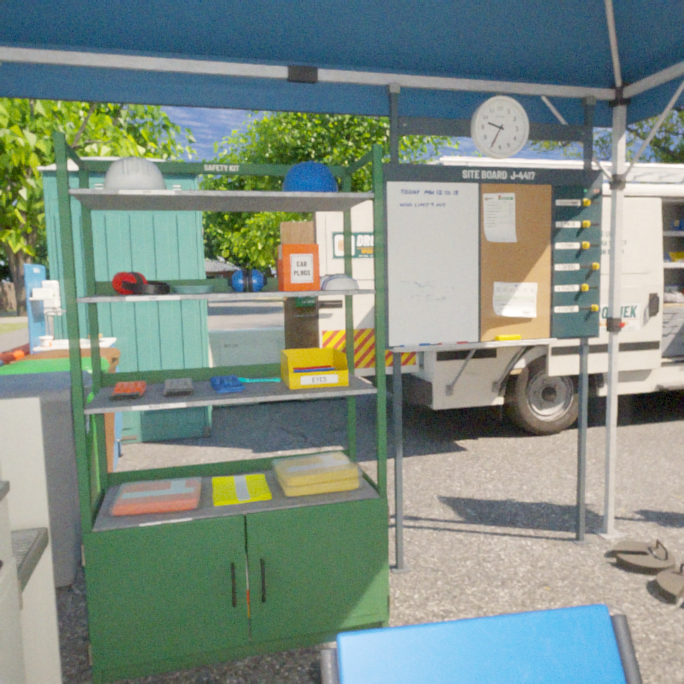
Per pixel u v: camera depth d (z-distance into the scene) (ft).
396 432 8.195
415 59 7.851
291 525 6.420
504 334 8.395
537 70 8.359
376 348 6.566
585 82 8.723
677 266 16.633
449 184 7.968
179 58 7.272
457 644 2.536
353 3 6.894
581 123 8.776
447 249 8.052
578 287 8.623
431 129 7.901
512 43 7.819
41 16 6.543
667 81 8.047
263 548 6.364
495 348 14.472
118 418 13.754
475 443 14.653
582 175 8.484
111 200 6.129
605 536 9.304
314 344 19.152
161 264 15.099
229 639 6.370
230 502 6.581
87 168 6.787
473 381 14.406
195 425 15.732
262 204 6.725
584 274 8.628
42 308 13.345
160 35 6.984
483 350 14.369
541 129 8.314
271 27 7.054
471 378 14.384
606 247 14.881
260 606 6.420
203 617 6.269
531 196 8.295
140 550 6.033
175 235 15.138
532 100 8.530
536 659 2.551
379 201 6.388
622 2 7.343
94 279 6.927
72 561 8.072
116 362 11.957
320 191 6.526
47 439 7.717
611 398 9.142
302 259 6.580
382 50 7.632
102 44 6.997
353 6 6.935
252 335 19.971
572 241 8.524
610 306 9.042
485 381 14.490
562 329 8.622
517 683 2.505
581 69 8.456
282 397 6.336
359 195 6.338
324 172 6.672
